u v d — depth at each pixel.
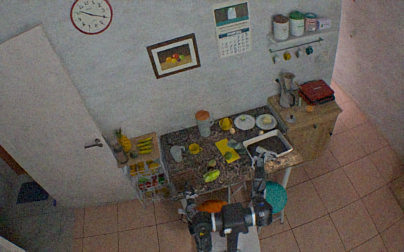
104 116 2.084
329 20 1.444
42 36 1.396
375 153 2.008
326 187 2.036
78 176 2.377
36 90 1.666
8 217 3.055
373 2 1.668
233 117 2.137
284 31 1.489
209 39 1.673
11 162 3.951
